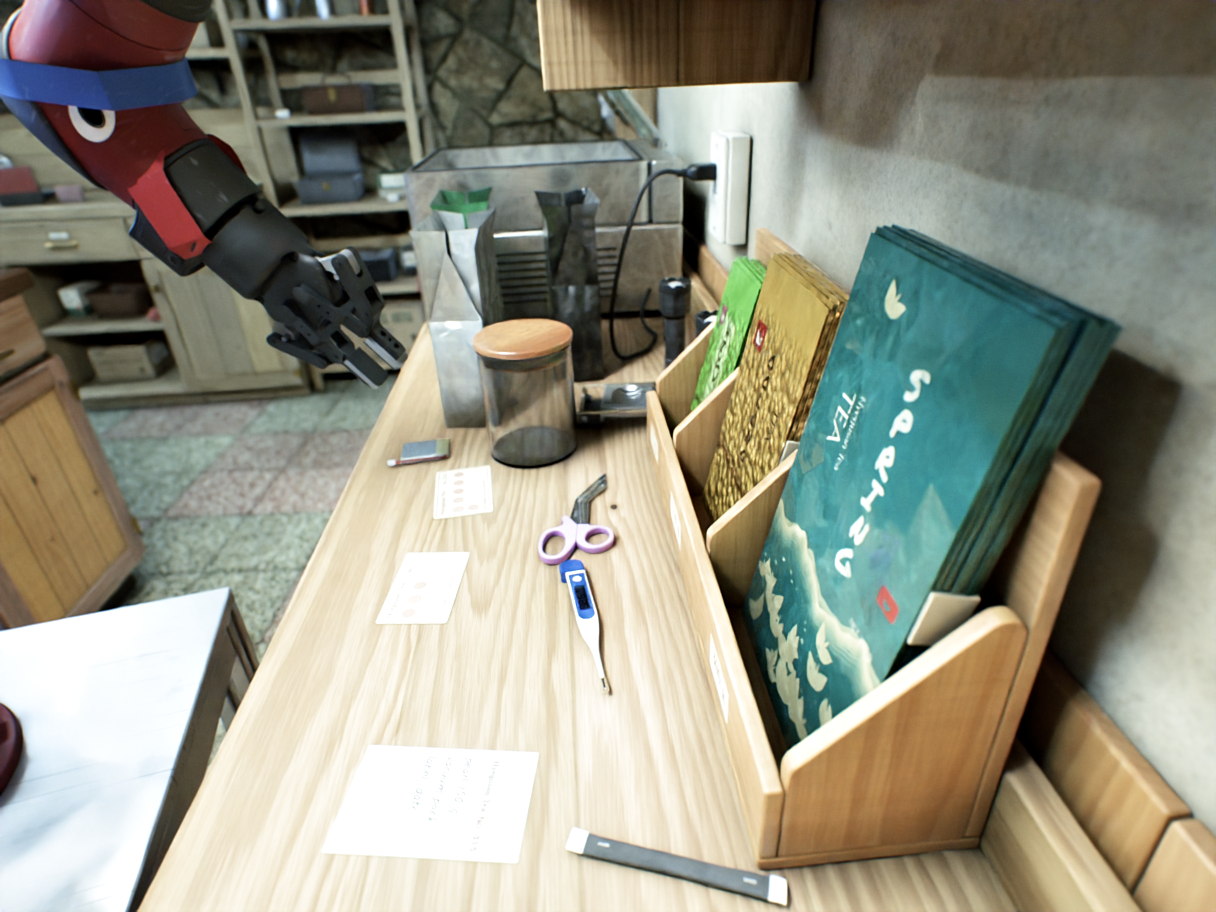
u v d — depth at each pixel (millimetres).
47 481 1621
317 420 2924
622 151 1200
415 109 2703
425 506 660
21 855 460
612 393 809
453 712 447
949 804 338
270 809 391
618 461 722
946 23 396
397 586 557
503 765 410
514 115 3055
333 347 626
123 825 474
